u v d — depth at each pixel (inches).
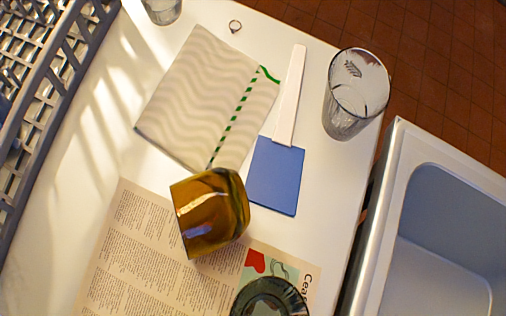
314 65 20.84
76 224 17.24
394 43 65.37
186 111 19.29
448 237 25.55
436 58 65.11
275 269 17.16
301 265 17.28
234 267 17.09
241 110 19.58
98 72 19.98
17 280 16.07
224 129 19.09
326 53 21.16
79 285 16.33
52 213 17.31
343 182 18.73
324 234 17.84
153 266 16.86
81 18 17.74
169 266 16.92
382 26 66.44
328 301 16.83
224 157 18.70
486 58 66.43
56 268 16.47
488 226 21.62
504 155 59.62
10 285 15.95
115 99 19.50
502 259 24.15
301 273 17.16
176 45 20.77
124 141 18.76
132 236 17.24
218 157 18.68
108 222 17.37
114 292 16.35
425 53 65.25
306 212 18.14
